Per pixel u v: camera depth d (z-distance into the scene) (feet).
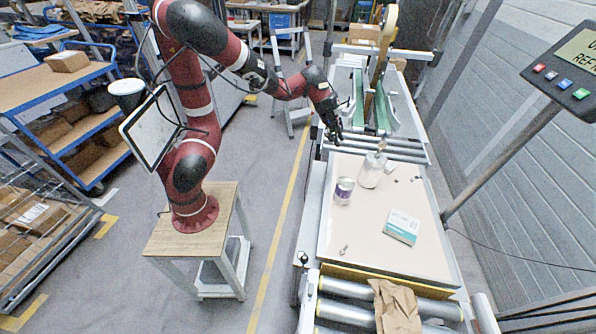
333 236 2.698
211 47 1.751
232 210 3.389
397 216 2.790
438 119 8.297
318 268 2.737
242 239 5.016
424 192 3.238
